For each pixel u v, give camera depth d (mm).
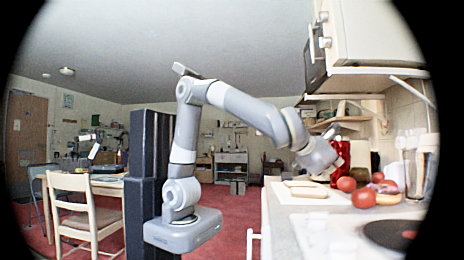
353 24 540
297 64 3038
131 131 767
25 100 3234
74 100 4427
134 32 2127
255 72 3428
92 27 1953
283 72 3404
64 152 4164
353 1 540
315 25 753
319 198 551
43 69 2945
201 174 5058
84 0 1512
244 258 1706
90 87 4171
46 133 3725
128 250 741
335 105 1551
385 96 853
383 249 247
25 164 3189
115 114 5894
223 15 1868
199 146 5599
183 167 711
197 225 683
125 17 1838
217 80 612
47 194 1722
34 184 3411
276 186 742
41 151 3606
